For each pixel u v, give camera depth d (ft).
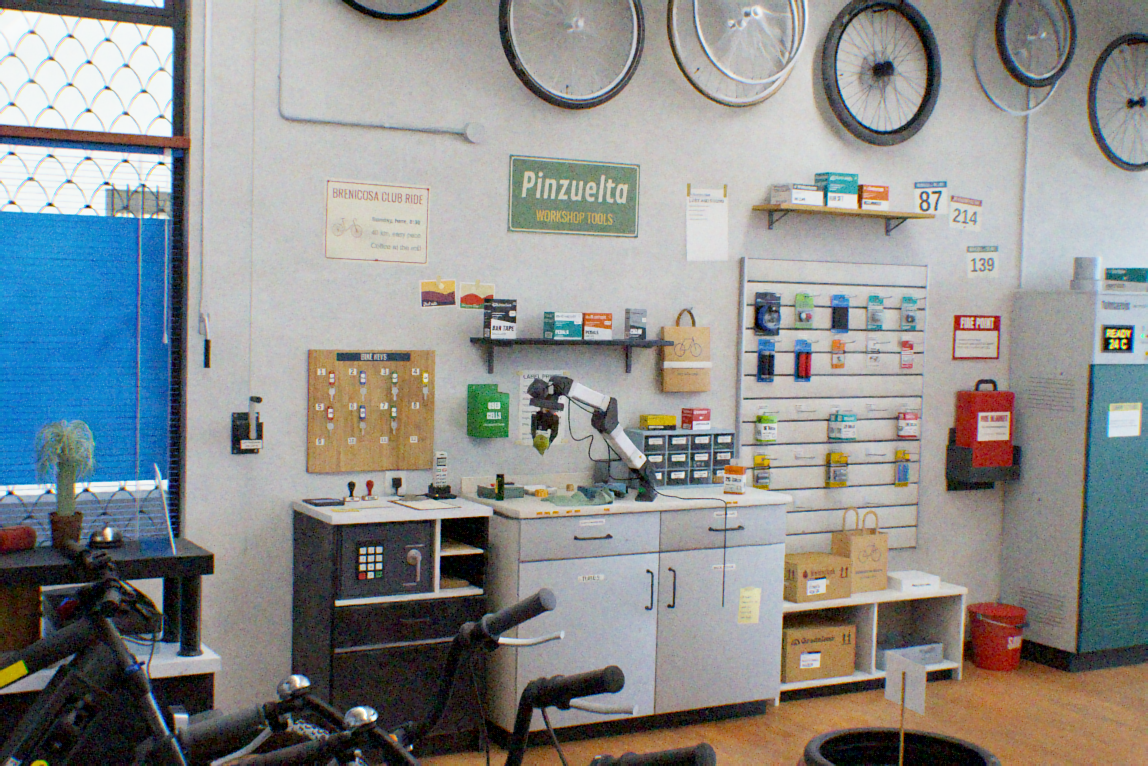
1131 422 22.802
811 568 20.619
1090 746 18.967
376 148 18.266
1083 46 24.143
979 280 23.344
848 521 22.216
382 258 18.392
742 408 21.111
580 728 18.663
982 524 23.712
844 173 21.257
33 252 16.676
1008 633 22.655
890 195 22.342
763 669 19.700
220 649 17.701
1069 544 22.720
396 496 18.602
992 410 23.037
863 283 22.066
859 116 21.954
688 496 19.337
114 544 11.984
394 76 18.322
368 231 18.280
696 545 19.040
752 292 21.079
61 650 10.354
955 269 23.081
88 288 16.995
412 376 18.636
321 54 17.845
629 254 20.152
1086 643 22.625
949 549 23.395
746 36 20.868
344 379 18.194
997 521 23.871
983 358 23.457
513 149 19.189
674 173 20.424
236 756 7.751
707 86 20.600
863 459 22.283
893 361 22.450
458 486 19.110
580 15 19.547
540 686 6.751
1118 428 22.667
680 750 5.751
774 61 21.133
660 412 20.561
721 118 20.749
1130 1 24.614
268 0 17.486
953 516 23.392
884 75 21.910
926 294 22.677
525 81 18.879
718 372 20.999
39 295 16.737
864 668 21.387
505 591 18.100
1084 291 22.427
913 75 22.414
